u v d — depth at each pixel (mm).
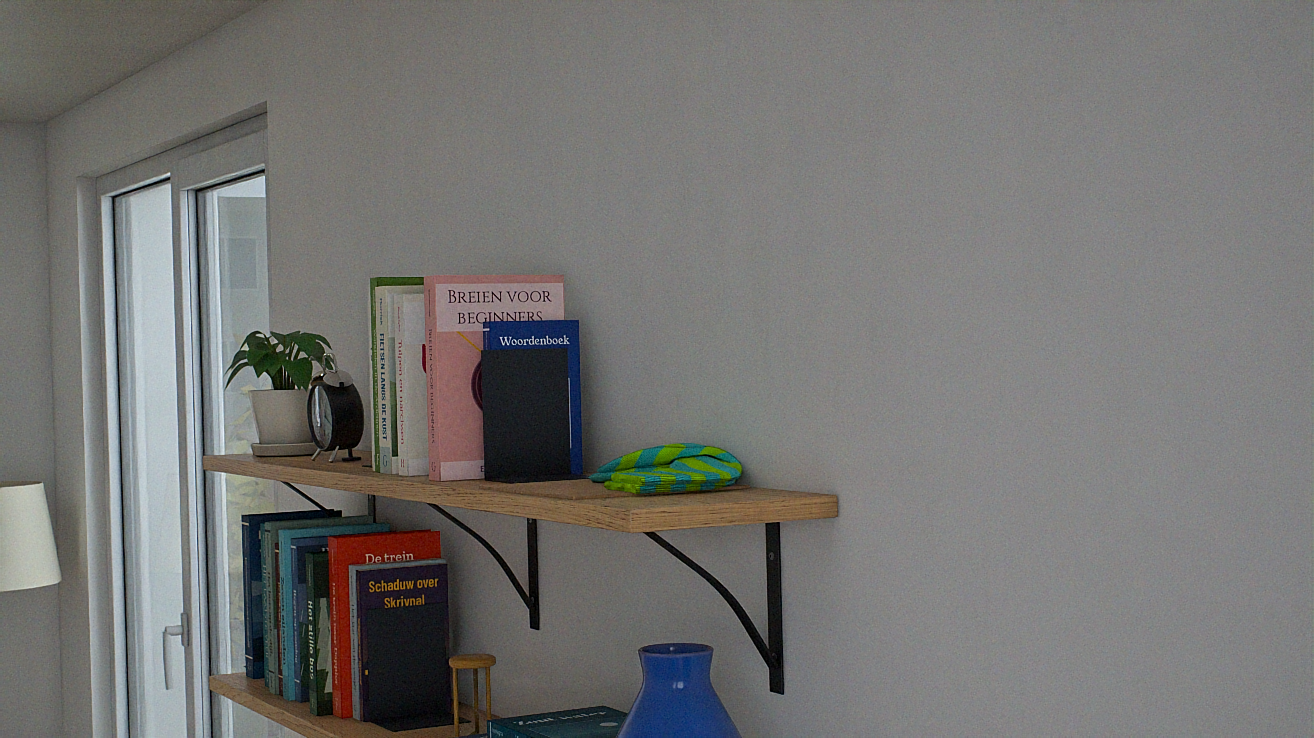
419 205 2813
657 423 2210
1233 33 1428
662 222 2186
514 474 2257
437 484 2195
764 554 2017
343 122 3080
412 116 2827
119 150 4348
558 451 2284
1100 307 1561
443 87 2723
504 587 2591
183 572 4069
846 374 1877
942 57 1731
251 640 2967
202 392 4038
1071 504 1598
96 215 4752
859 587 1868
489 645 2640
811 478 1936
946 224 1733
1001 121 1663
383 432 2420
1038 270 1626
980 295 1694
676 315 2164
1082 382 1582
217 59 3670
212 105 3707
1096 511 1572
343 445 2722
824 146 1899
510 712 2586
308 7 3210
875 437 1838
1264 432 1413
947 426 1741
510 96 2530
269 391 2893
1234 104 1429
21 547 4608
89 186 4744
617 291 2285
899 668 1815
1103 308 1558
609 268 2301
